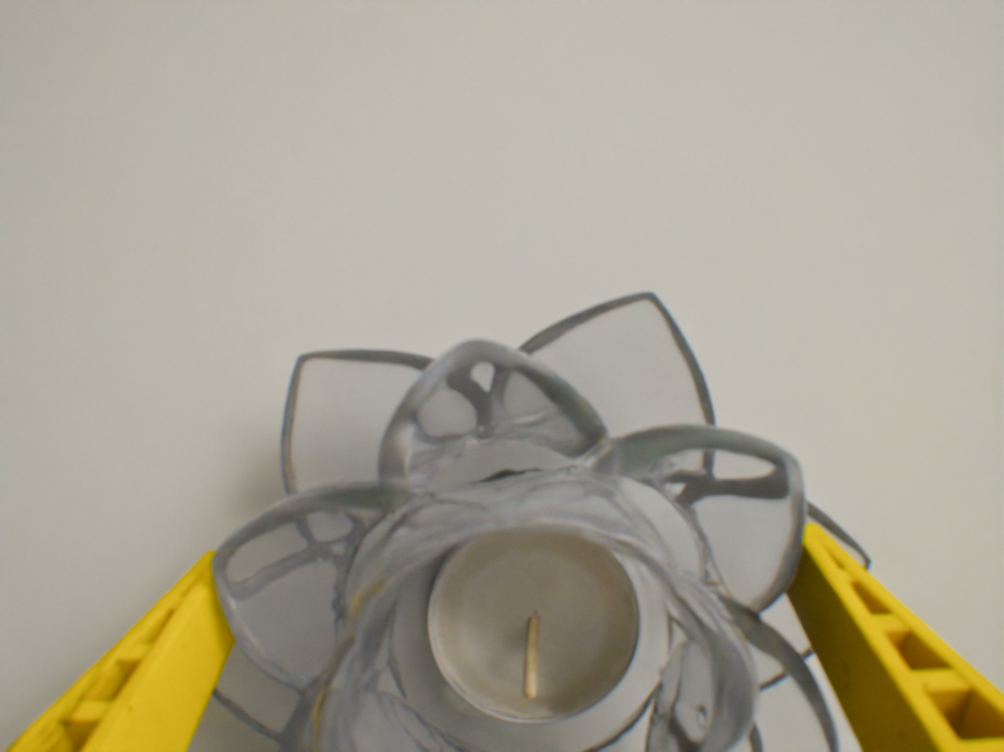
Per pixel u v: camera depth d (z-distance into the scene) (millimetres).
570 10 129
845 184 131
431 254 133
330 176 132
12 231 133
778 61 129
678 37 129
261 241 133
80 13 130
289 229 133
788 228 132
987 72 129
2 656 140
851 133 130
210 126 131
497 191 132
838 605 89
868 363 133
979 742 67
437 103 131
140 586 139
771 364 134
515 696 119
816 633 97
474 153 131
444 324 134
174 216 133
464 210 132
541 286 133
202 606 97
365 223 133
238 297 134
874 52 129
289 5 129
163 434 136
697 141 131
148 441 136
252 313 134
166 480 137
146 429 136
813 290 132
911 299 132
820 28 129
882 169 130
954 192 131
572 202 132
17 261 134
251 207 133
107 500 137
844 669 88
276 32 130
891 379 134
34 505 138
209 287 134
